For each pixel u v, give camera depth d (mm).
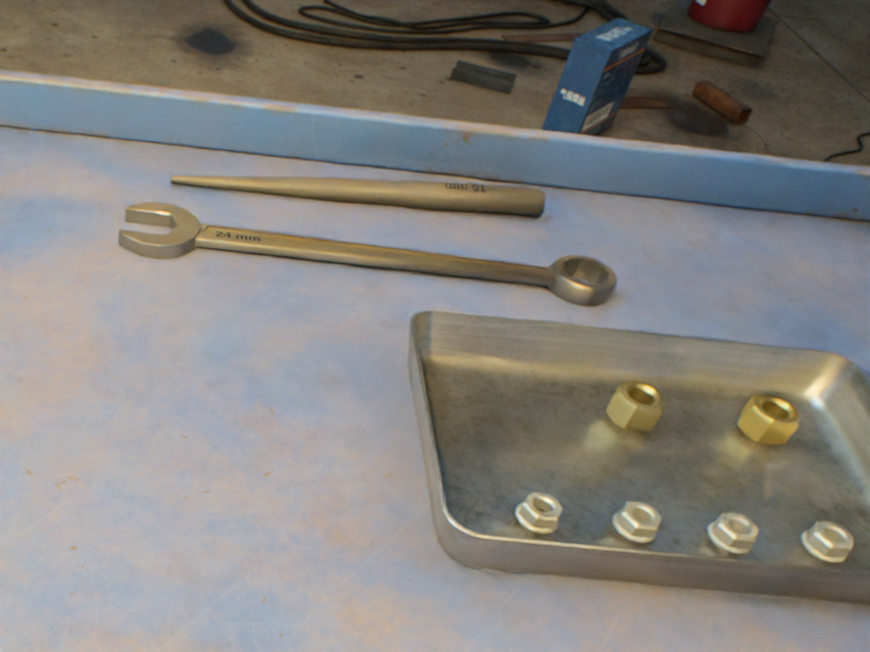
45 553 363
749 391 474
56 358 448
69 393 431
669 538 398
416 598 365
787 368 467
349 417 437
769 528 408
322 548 378
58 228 530
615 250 572
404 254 531
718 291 550
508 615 363
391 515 395
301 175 602
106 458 403
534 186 623
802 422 465
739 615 374
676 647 360
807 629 372
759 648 363
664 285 549
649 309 529
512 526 394
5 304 474
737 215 621
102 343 459
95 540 370
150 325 473
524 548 355
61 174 574
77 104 595
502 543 353
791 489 428
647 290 543
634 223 599
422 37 3030
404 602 363
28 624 339
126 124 604
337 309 499
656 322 520
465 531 351
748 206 626
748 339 517
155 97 589
